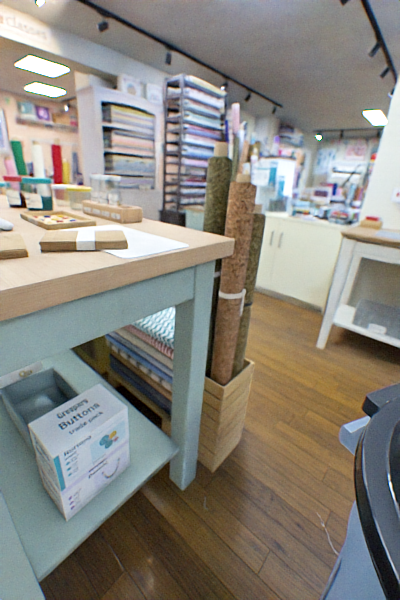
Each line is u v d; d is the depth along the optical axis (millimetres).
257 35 2898
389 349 1920
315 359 1757
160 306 584
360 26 2577
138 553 791
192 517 888
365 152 8041
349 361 1758
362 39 2804
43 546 621
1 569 463
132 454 849
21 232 581
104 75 3668
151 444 887
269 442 1171
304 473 1051
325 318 1802
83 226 670
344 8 2331
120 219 745
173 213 3151
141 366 1189
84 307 444
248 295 859
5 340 365
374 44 2880
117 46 3383
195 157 3050
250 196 682
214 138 3186
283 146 6656
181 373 777
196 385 797
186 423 829
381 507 311
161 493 951
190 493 958
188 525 866
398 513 305
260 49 3206
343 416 1329
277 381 1541
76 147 7202
